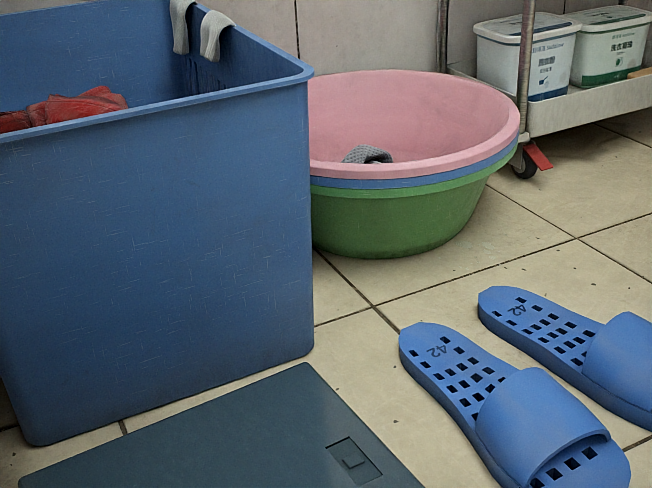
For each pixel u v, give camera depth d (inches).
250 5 41.79
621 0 51.97
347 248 36.89
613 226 39.35
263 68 29.13
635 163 45.72
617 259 36.46
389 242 36.20
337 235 36.43
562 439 23.90
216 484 24.22
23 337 24.90
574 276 35.36
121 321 26.32
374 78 44.09
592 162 46.14
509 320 31.49
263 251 27.71
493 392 25.39
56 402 26.61
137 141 23.63
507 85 44.81
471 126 41.31
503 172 45.52
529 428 24.24
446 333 30.81
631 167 45.26
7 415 28.95
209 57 31.58
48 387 26.19
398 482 23.93
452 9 47.79
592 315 32.66
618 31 47.54
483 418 25.29
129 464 25.16
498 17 49.64
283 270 28.52
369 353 31.15
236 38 31.05
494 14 49.39
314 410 26.97
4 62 36.14
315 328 32.82
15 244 23.35
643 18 47.74
